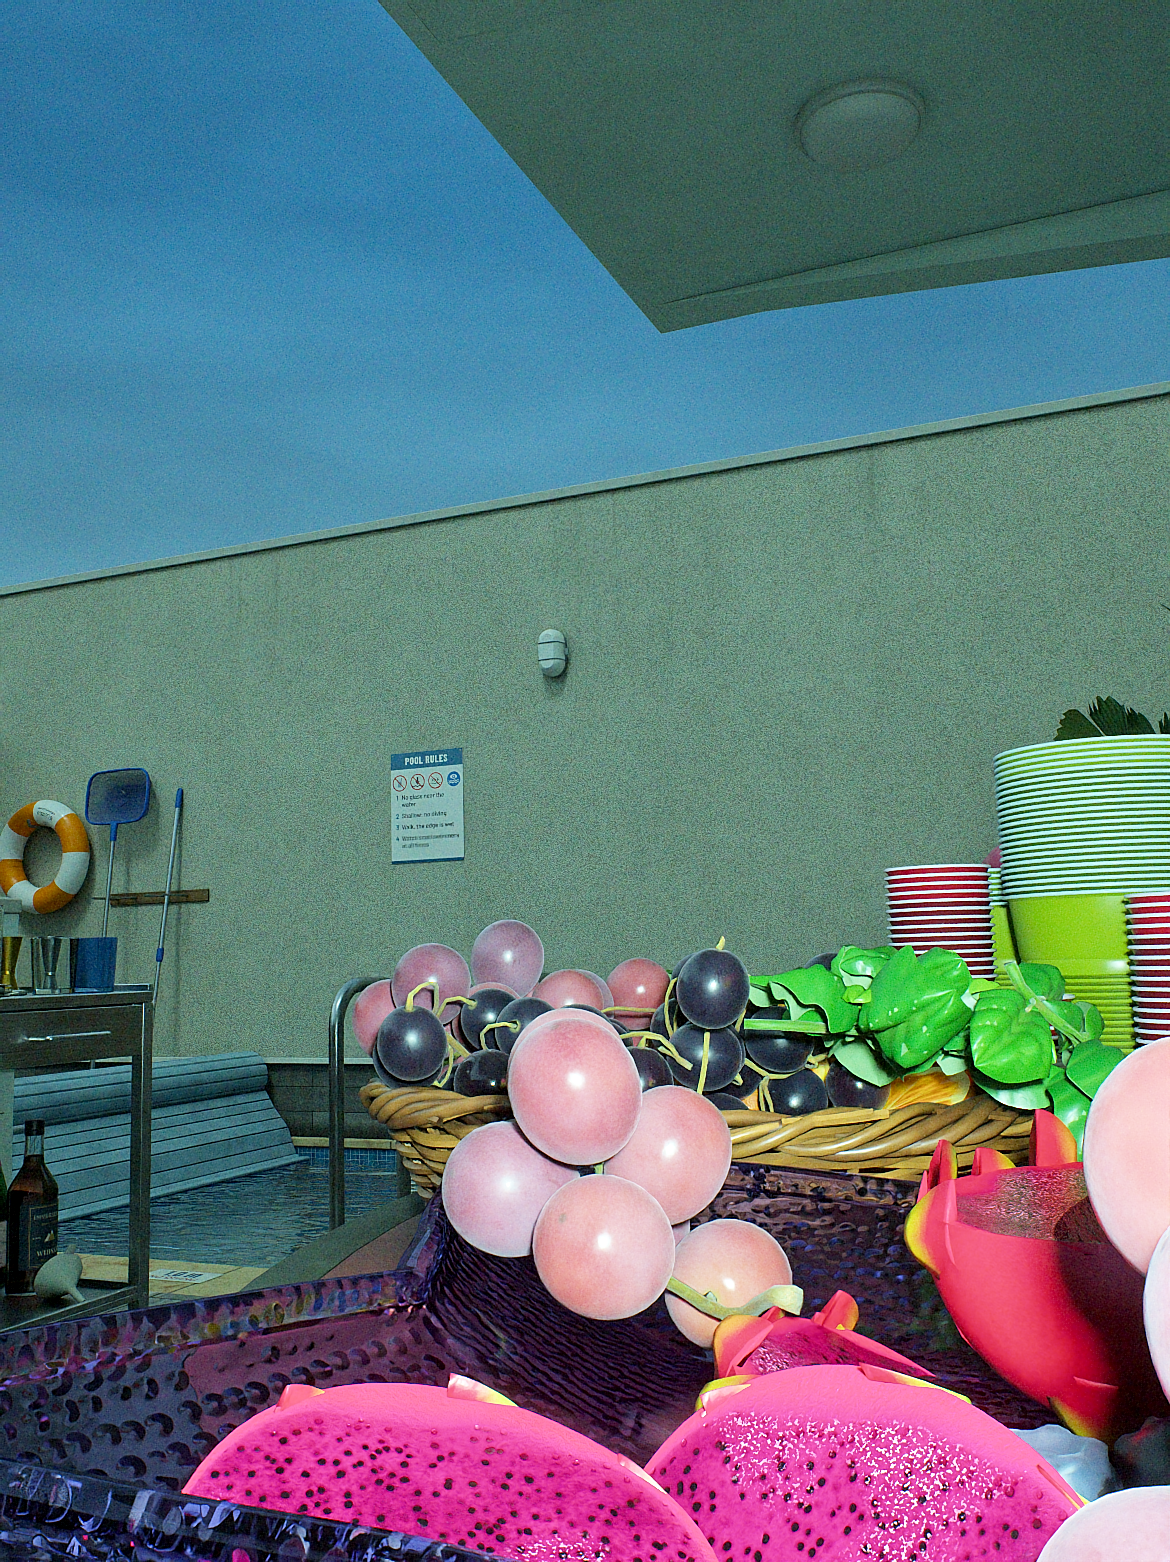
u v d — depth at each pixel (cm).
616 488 631.7
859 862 568.4
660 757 609.3
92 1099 561.2
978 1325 24.9
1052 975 39.6
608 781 618.1
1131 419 544.8
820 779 579.0
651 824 607.4
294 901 678.8
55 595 766.2
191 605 726.3
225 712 709.2
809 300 393.7
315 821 679.2
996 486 563.3
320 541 697.3
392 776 663.7
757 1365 24.8
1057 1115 35.5
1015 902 61.9
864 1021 37.6
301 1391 18.9
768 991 41.4
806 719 584.4
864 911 565.3
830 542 589.0
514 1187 29.1
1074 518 549.4
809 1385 20.8
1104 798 58.5
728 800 594.3
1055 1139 31.5
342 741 678.1
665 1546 17.6
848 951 40.3
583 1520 17.7
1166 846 57.7
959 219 359.0
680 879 599.1
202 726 714.2
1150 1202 14.7
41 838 750.1
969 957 63.2
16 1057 206.6
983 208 353.9
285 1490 17.4
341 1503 17.4
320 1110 662.4
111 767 735.8
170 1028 700.5
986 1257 24.3
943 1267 25.5
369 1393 19.4
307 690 690.0
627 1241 26.8
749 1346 24.4
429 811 653.2
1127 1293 22.9
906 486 578.4
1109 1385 23.3
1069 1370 23.6
